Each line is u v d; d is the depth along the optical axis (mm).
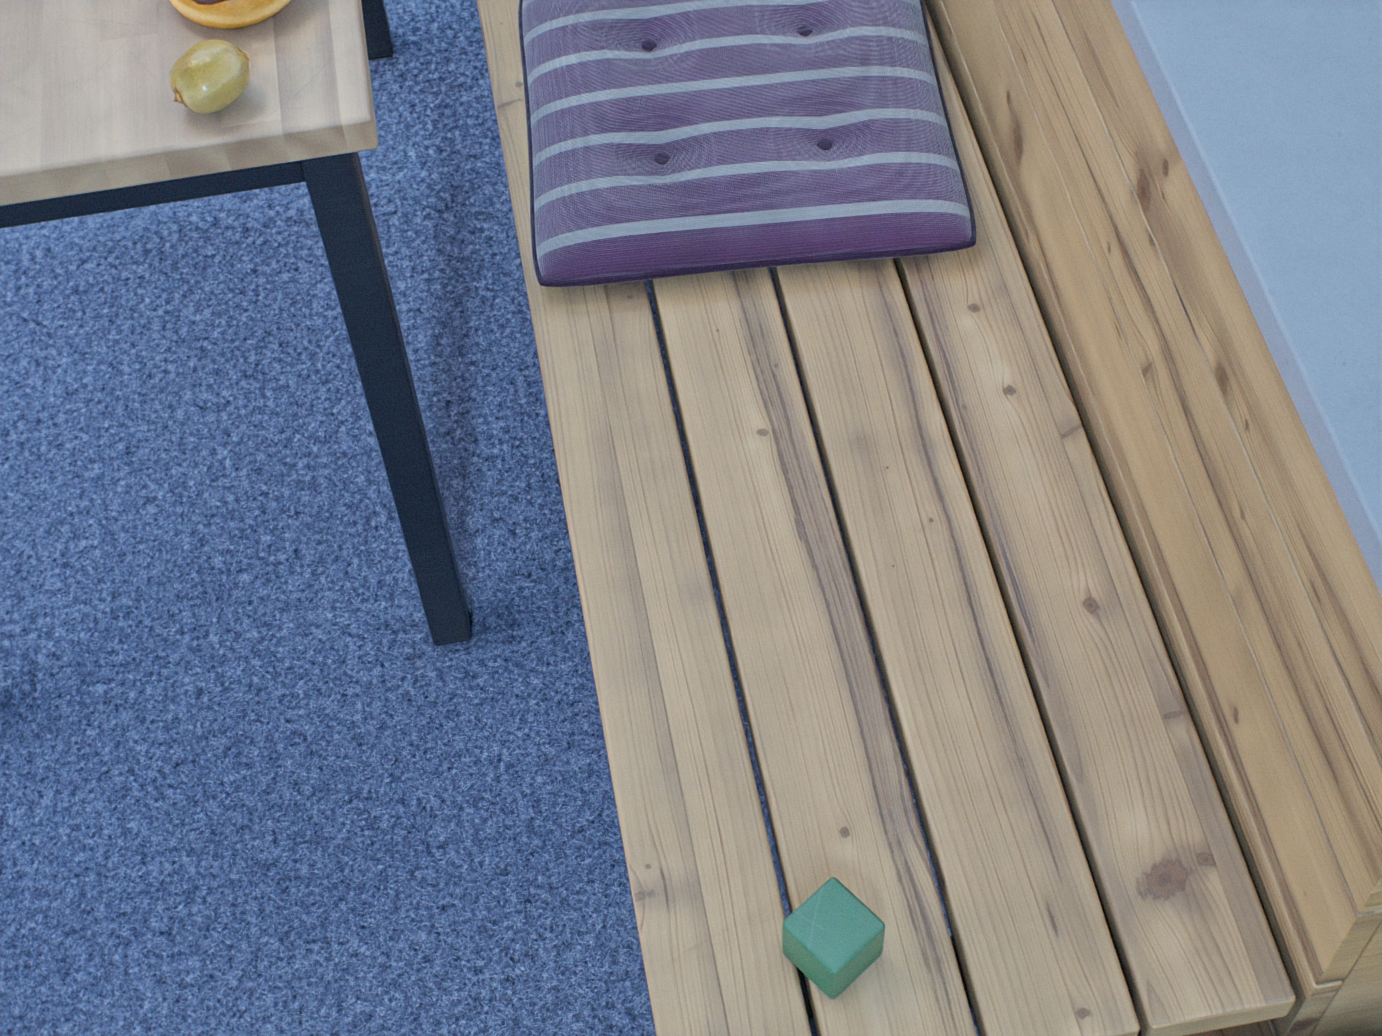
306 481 2122
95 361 2229
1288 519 1188
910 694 1433
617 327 1644
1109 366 1498
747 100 1720
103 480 2132
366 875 1854
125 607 2036
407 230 2329
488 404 2174
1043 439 1562
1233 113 1217
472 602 2025
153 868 1865
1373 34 1253
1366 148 1196
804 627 1469
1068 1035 1283
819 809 1383
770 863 1361
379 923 1825
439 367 2207
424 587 1904
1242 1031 1444
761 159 1680
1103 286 1480
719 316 1647
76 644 2013
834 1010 1298
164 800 1907
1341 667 1144
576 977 1788
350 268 1531
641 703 1437
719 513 1531
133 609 2035
